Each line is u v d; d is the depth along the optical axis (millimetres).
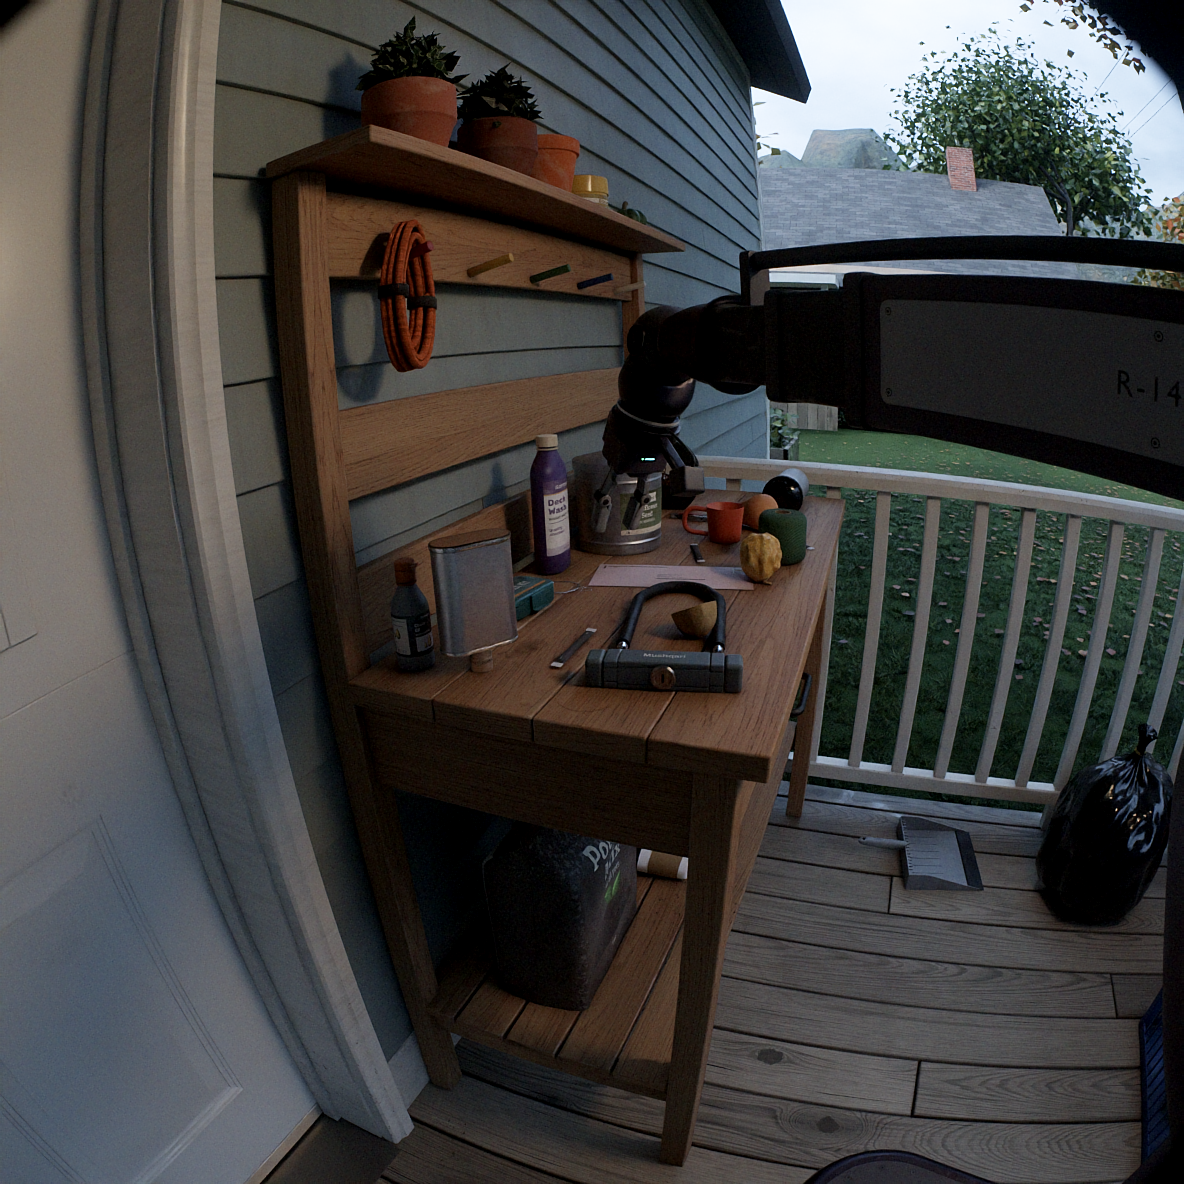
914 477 1508
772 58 2645
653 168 1747
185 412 583
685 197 2036
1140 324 213
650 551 1231
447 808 1148
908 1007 1202
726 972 1378
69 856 642
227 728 706
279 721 795
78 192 528
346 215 712
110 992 672
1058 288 248
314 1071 982
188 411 586
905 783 1775
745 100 2957
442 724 796
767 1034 1207
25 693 585
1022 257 293
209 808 778
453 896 1199
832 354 410
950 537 4412
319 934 823
